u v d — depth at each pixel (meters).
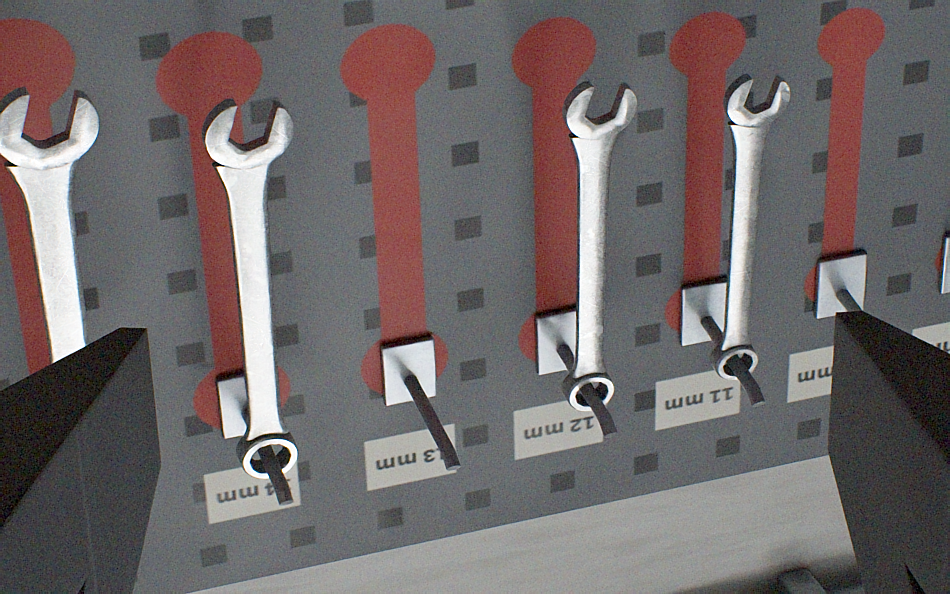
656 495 1.253
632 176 1.097
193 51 1.000
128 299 1.055
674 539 1.273
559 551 1.254
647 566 1.277
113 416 0.148
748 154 1.057
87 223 1.029
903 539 0.142
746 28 1.072
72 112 0.950
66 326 1.006
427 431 1.142
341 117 1.037
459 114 1.053
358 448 1.135
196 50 1.001
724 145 1.103
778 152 1.113
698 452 1.197
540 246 1.103
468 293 1.106
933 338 1.202
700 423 1.188
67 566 0.139
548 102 1.063
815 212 1.138
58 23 0.976
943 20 1.100
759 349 1.173
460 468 1.159
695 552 1.282
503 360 1.132
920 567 0.139
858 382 0.150
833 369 0.156
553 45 1.048
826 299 1.164
